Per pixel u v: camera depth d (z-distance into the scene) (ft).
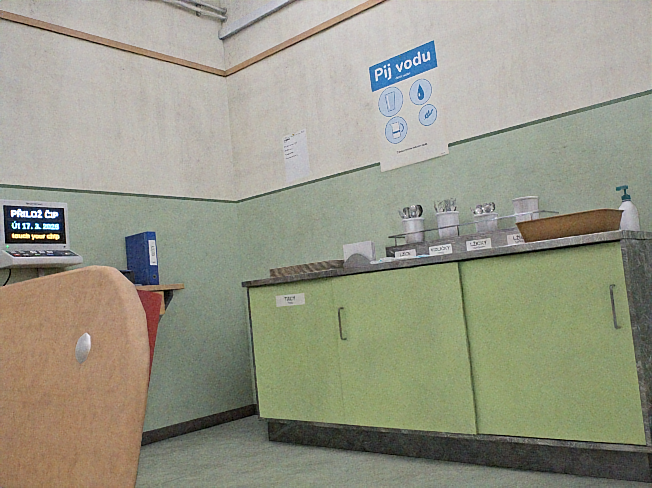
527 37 9.090
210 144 13.086
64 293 0.832
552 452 7.233
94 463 0.669
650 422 6.461
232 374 12.750
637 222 7.756
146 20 12.230
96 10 11.399
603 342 6.732
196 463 9.343
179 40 12.802
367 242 9.480
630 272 6.576
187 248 12.296
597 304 6.774
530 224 7.406
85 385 0.727
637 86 8.093
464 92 9.781
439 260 7.981
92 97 11.120
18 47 10.191
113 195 11.197
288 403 9.937
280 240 12.531
